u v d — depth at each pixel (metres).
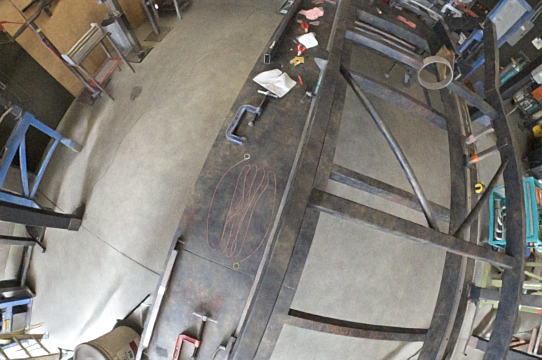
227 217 0.844
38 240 1.526
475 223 0.857
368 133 2.120
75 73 1.804
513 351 0.696
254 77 1.080
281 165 0.924
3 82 1.029
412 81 2.234
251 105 1.019
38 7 0.900
